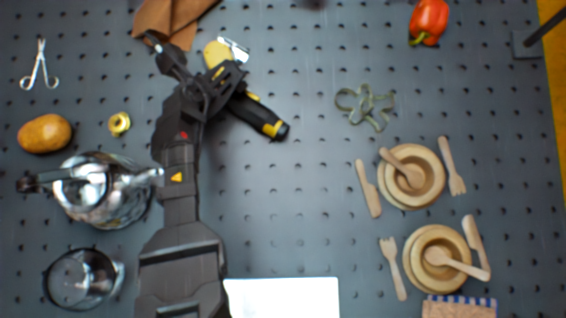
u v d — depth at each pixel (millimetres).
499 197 881
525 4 954
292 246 870
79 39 955
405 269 847
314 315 831
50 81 938
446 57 935
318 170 896
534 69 938
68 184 740
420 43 941
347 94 923
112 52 948
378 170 881
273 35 949
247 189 891
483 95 919
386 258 863
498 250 862
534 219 872
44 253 874
